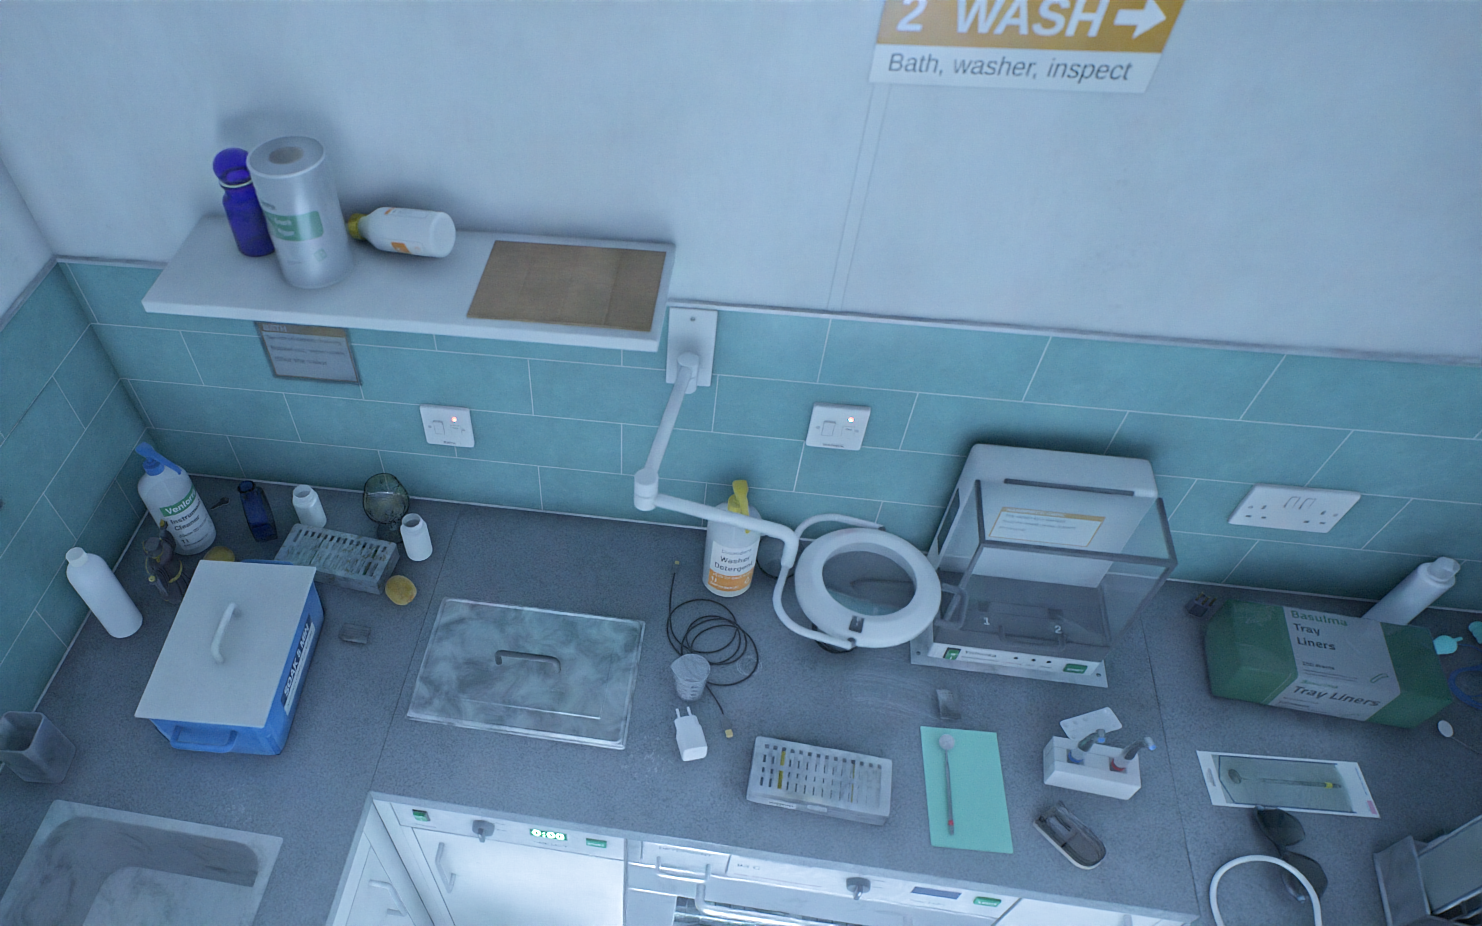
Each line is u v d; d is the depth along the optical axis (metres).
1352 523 1.471
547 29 1.109
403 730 1.539
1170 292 1.229
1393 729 1.457
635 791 1.458
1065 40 1.020
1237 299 1.220
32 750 1.430
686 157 1.203
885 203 1.204
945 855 1.375
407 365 1.566
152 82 1.251
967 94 1.083
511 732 1.526
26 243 1.459
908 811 1.417
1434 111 1.015
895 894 1.486
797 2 1.039
